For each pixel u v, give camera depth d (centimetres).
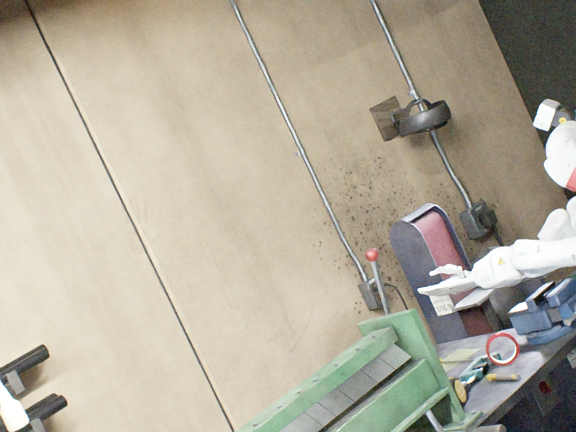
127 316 357.7
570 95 503.1
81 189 357.9
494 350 358.9
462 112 490.0
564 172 311.8
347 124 442.3
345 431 280.1
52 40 364.1
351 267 425.4
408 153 461.2
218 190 393.3
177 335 368.1
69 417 336.6
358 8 462.6
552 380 407.8
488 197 487.6
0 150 342.8
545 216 510.5
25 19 359.5
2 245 335.8
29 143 349.8
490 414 304.4
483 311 419.8
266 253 400.4
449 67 491.6
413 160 462.2
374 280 423.8
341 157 435.9
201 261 381.3
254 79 416.5
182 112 391.2
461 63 497.6
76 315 346.1
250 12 423.2
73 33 370.0
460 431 292.3
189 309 373.5
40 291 340.2
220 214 391.3
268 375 388.1
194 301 375.6
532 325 347.3
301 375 397.5
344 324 416.3
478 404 316.1
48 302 341.1
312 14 444.4
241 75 412.8
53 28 365.4
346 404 285.9
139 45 386.1
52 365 337.0
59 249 347.8
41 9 364.2
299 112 427.2
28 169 347.4
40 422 305.2
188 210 382.9
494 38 517.6
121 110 375.0
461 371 353.4
